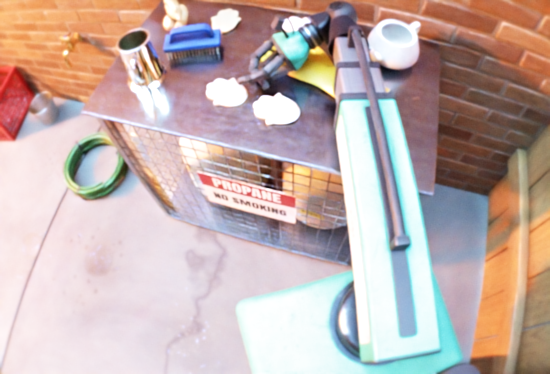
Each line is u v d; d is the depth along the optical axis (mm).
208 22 952
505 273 1075
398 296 429
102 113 806
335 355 534
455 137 1215
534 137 1067
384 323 416
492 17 772
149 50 770
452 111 1116
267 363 530
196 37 863
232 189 974
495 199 1336
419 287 436
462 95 1041
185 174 1498
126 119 794
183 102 812
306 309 575
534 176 1033
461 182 1440
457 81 1002
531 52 804
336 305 575
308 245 1343
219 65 865
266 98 796
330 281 599
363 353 454
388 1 850
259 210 1050
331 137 756
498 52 851
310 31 745
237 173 1172
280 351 540
